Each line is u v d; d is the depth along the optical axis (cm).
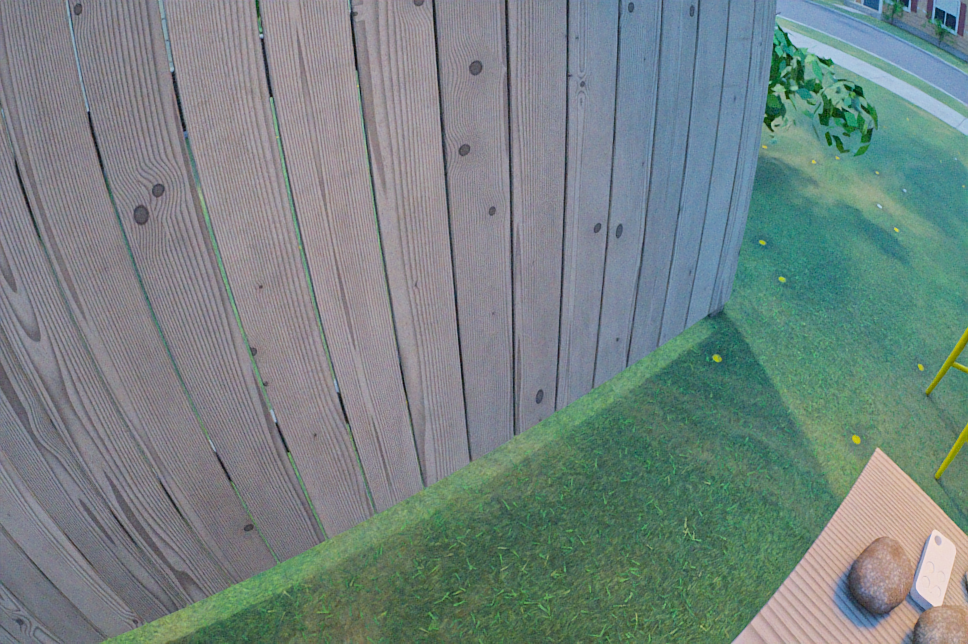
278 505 110.1
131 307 71.7
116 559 88.9
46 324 62.3
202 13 58.6
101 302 67.8
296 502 112.8
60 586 81.2
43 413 67.1
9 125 46.2
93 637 92.4
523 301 123.6
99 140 57.3
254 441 98.6
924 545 34.0
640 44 105.7
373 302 100.3
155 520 91.6
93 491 79.5
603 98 107.7
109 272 66.8
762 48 130.7
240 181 74.5
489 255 111.1
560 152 108.4
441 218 100.0
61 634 85.5
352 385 106.7
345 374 104.4
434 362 116.8
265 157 75.2
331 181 83.8
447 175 96.4
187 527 97.7
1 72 41.8
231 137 70.4
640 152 122.1
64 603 83.3
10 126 46.4
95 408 73.9
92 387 72.1
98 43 50.8
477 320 118.1
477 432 137.2
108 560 87.6
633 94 111.8
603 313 143.8
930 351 166.2
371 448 118.3
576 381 151.9
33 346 61.8
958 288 197.1
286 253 85.1
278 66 69.4
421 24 78.8
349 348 102.0
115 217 64.3
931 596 29.3
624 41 103.0
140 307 72.7
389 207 92.6
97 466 78.2
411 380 115.4
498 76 91.6
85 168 57.6
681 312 169.4
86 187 58.9
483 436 139.5
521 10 87.0
